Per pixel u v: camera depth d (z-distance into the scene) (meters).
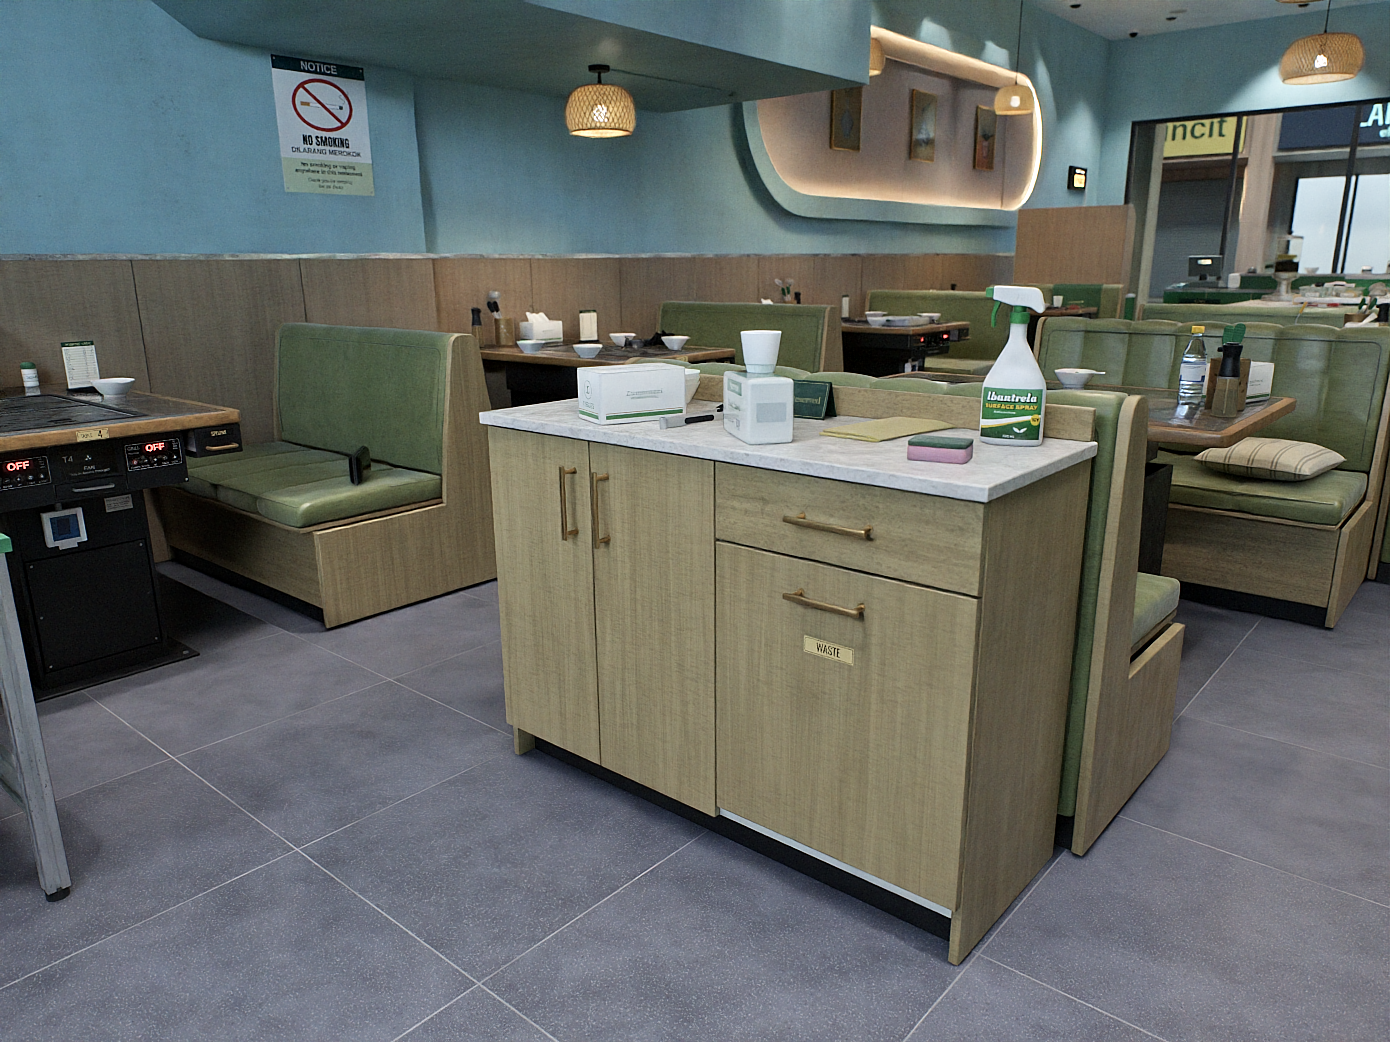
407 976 1.648
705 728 1.904
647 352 4.543
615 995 1.601
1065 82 10.050
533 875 1.916
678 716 1.947
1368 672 2.812
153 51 3.657
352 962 1.682
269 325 4.136
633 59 4.255
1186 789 2.204
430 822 2.101
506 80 4.718
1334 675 2.794
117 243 3.671
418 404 3.511
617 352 4.557
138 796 2.215
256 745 2.445
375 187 4.417
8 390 3.345
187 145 3.798
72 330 3.589
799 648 1.710
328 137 4.212
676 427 1.927
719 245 6.387
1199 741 2.422
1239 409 2.655
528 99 5.064
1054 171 10.205
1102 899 1.829
